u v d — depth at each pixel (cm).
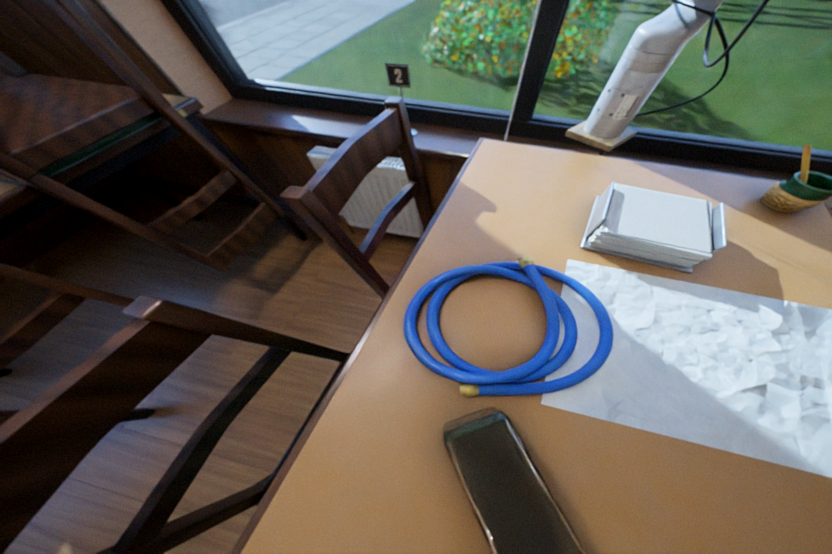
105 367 24.0
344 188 43.8
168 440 88.9
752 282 41.9
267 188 129.4
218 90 94.5
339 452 28.9
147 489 82.0
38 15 72.7
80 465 84.9
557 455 29.1
